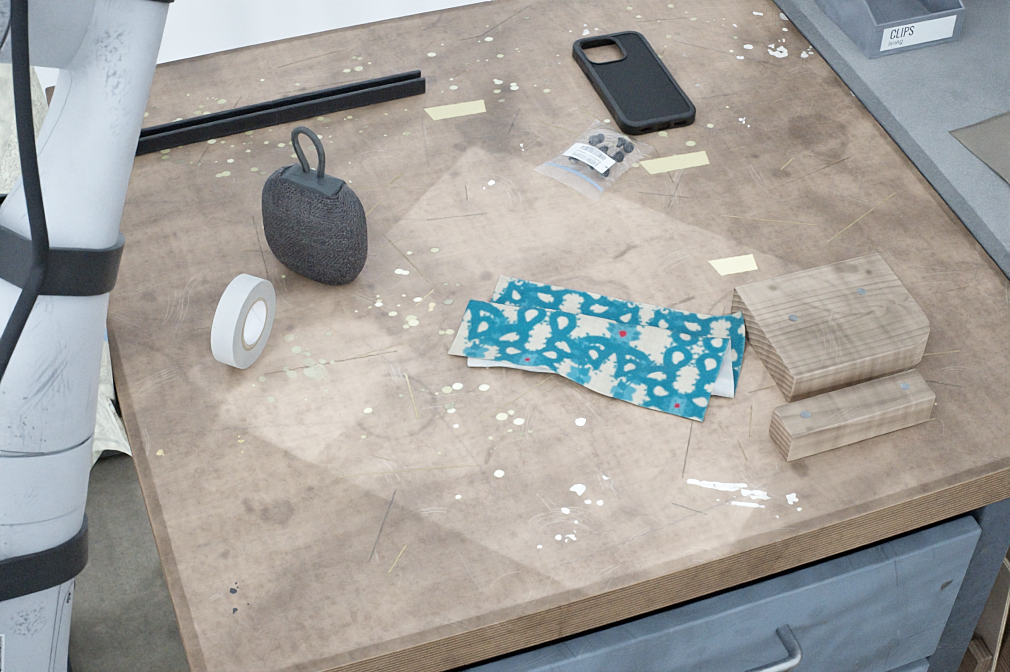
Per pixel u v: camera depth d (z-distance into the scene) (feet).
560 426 4.087
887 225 4.686
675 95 5.052
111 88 1.996
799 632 4.313
